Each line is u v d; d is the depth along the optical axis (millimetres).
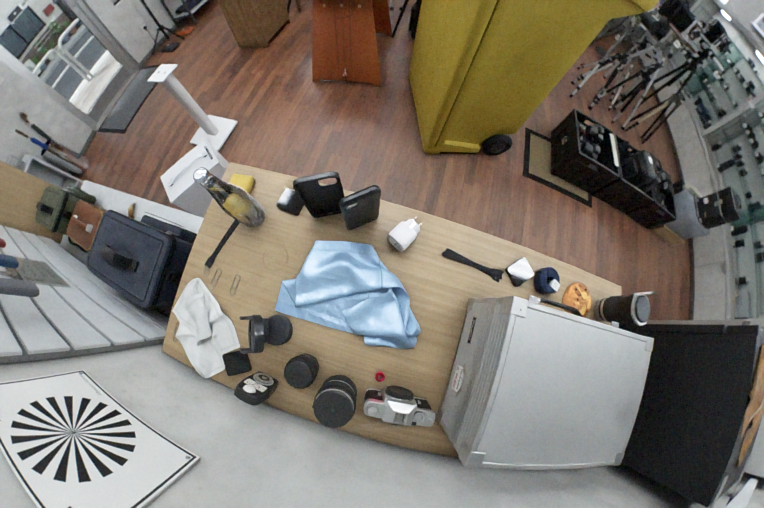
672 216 1113
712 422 172
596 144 1230
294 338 490
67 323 306
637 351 318
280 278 510
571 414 303
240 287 506
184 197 1105
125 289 491
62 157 1149
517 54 704
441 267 518
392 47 1623
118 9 999
